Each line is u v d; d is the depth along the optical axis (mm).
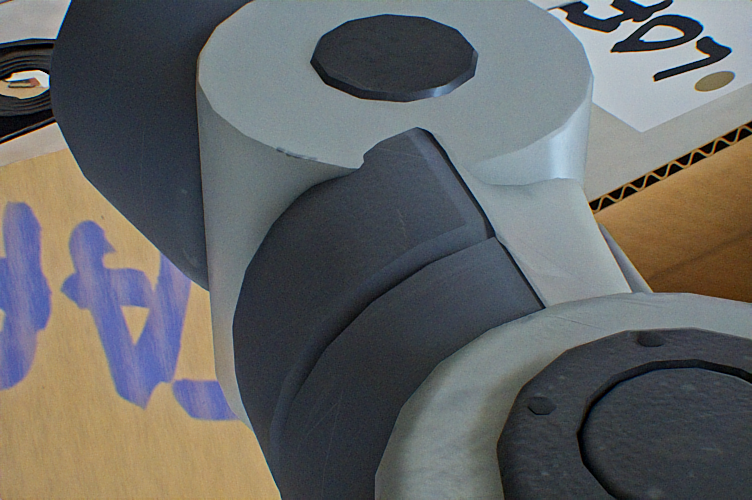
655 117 409
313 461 87
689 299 83
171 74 112
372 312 87
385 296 88
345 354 87
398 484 73
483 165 96
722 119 424
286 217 97
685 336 78
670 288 539
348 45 106
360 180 95
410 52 106
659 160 441
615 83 384
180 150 111
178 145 111
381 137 98
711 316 82
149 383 265
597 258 96
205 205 109
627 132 418
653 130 421
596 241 98
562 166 101
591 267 95
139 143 114
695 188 455
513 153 97
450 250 89
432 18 110
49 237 259
